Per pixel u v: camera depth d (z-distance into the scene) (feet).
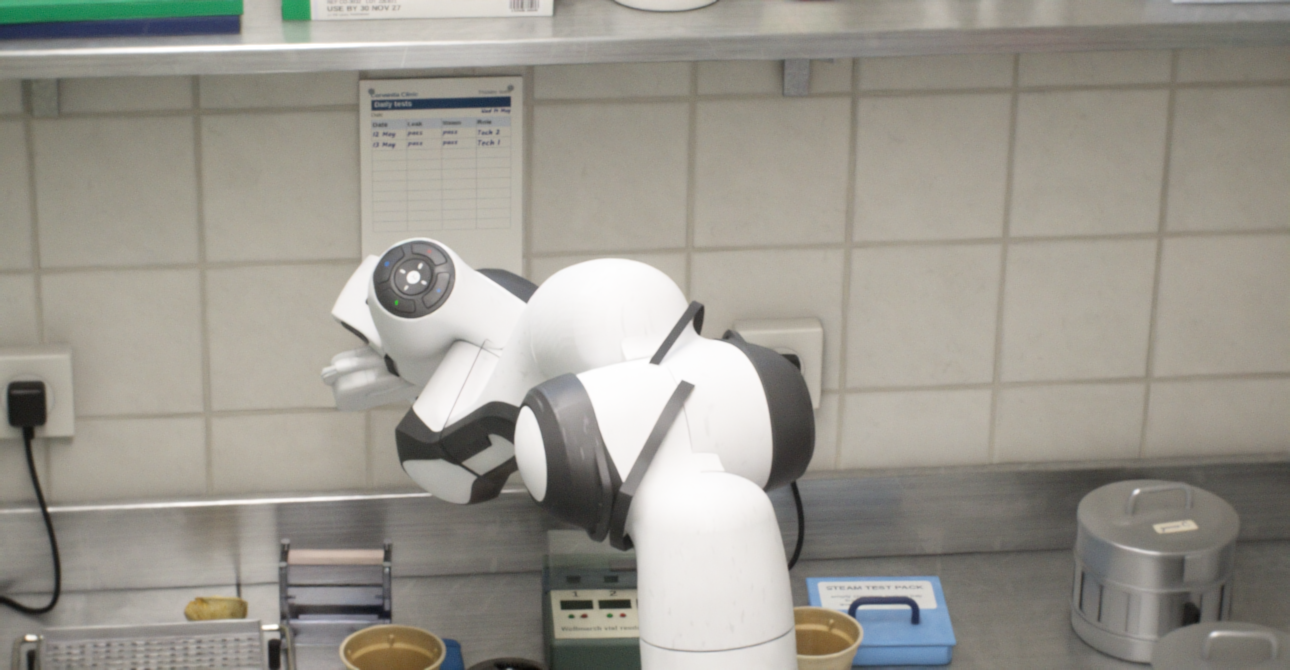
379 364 10.185
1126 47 10.352
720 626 8.202
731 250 11.277
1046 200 11.333
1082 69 11.164
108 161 10.896
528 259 11.204
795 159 11.171
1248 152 11.351
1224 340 11.615
